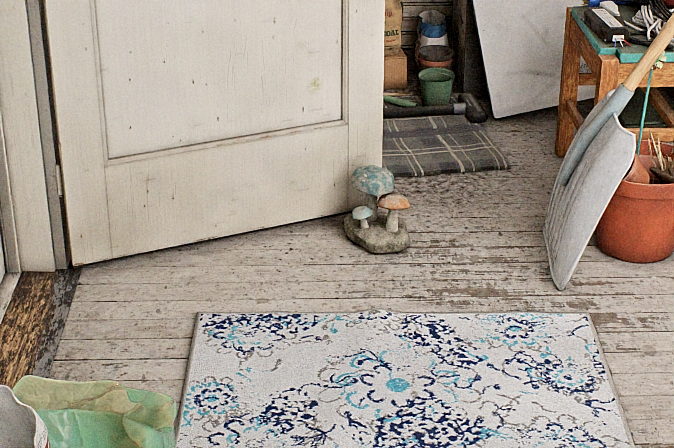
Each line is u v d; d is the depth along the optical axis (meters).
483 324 2.930
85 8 2.876
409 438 2.544
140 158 3.088
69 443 2.193
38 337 2.880
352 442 2.525
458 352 2.823
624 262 3.212
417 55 4.385
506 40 3.964
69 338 2.891
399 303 3.030
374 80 3.267
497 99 4.013
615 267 3.189
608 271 3.171
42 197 3.061
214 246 3.286
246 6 3.049
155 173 3.119
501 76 3.994
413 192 3.576
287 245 3.292
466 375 2.744
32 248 3.121
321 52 3.184
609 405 2.645
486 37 3.960
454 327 2.919
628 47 3.266
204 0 2.999
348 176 3.355
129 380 2.742
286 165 3.263
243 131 3.185
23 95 2.944
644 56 2.983
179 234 3.217
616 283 3.117
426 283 3.116
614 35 3.279
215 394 2.680
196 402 2.654
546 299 3.048
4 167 3.009
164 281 3.123
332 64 3.211
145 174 3.108
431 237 3.332
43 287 3.081
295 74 3.179
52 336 2.885
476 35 4.107
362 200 3.405
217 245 3.291
